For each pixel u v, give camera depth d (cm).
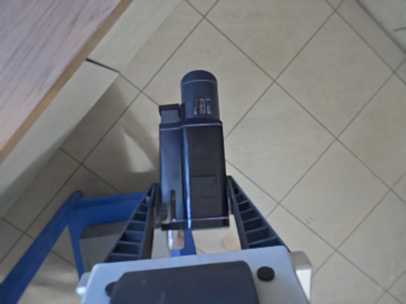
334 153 131.8
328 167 132.6
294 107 126.4
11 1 27.5
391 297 148.0
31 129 53.7
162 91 119.5
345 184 134.9
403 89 130.5
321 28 122.2
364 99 129.2
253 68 121.9
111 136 120.2
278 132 127.4
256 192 130.8
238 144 126.4
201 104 24.7
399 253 144.2
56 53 28.7
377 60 127.0
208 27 117.4
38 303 128.4
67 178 121.0
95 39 30.4
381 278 145.4
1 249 122.8
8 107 29.0
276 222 134.2
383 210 139.2
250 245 16.4
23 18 27.9
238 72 121.5
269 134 127.2
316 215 135.8
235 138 125.8
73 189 122.0
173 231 22.4
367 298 146.4
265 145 127.8
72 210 106.7
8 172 62.5
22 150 59.3
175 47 117.3
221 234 132.2
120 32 59.2
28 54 28.4
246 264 9.5
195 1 115.3
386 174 136.3
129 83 117.6
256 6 118.0
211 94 24.4
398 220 141.0
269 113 125.7
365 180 135.6
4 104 28.9
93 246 100.7
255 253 12.7
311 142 129.8
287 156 129.6
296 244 137.1
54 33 28.4
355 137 131.7
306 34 122.0
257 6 118.1
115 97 117.9
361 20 123.5
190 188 22.4
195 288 8.6
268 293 10.8
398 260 144.8
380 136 132.9
